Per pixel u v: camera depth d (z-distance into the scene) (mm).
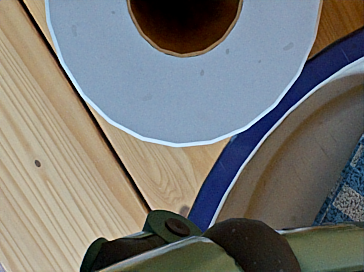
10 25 528
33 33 530
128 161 552
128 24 315
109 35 316
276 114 436
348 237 137
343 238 136
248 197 545
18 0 527
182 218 165
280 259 124
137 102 322
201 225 447
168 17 394
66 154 549
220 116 325
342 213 541
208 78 321
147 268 115
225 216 524
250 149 439
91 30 315
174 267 116
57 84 538
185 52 321
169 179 556
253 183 542
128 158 551
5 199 553
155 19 376
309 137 551
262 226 128
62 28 314
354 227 141
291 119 526
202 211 446
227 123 326
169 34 351
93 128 546
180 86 322
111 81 320
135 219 561
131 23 315
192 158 554
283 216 562
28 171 550
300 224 564
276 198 559
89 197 556
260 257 123
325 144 553
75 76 319
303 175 557
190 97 323
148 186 556
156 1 432
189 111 324
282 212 562
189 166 555
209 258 119
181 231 159
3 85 537
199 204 445
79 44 316
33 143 546
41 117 542
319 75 433
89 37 316
